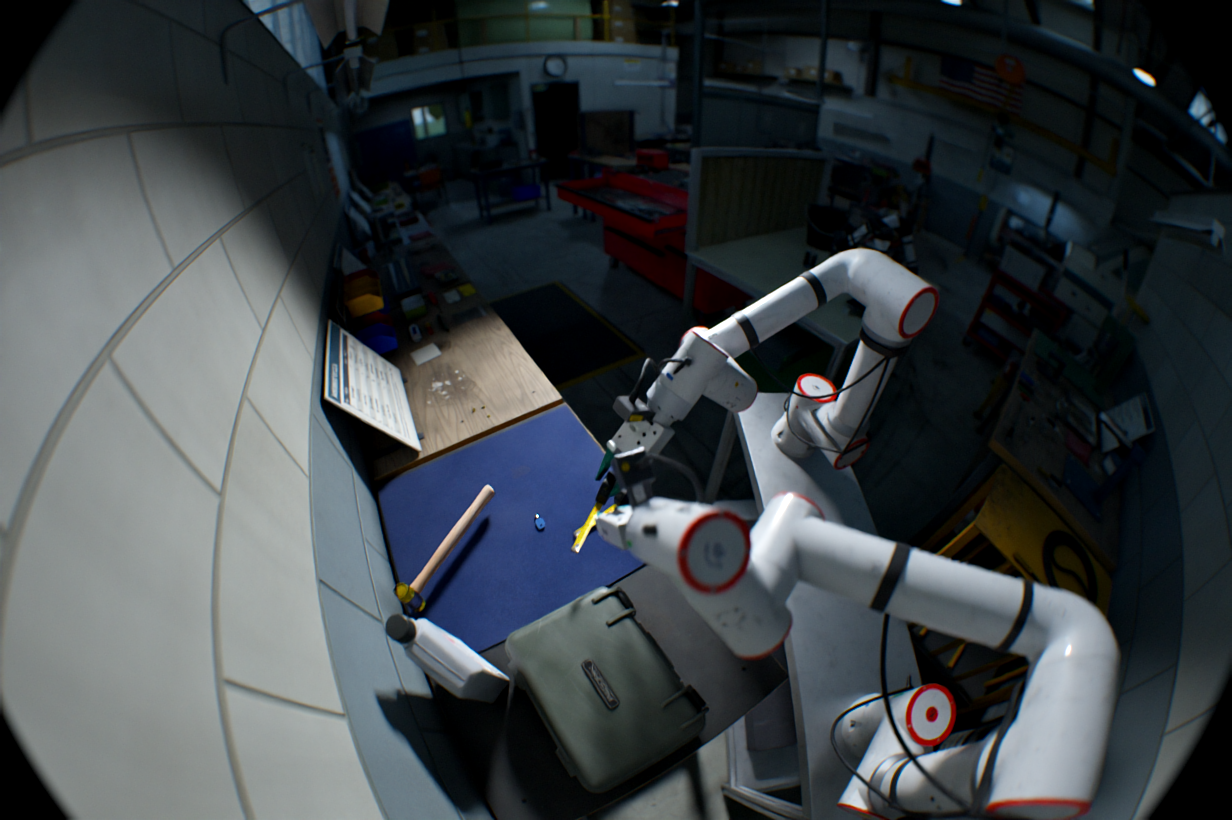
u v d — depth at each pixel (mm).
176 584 172
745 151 1904
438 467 976
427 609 706
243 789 110
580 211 5455
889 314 607
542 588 749
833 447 885
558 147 9494
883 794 292
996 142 3488
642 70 5833
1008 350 2675
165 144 217
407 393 1199
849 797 359
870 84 5283
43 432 69
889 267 604
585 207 2781
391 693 448
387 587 697
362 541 687
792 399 1025
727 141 5034
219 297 388
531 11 4613
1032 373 1229
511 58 4712
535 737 538
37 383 66
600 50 5224
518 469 970
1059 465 845
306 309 859
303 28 1854
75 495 92
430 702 559
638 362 2733
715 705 571
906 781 272
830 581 361
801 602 777
